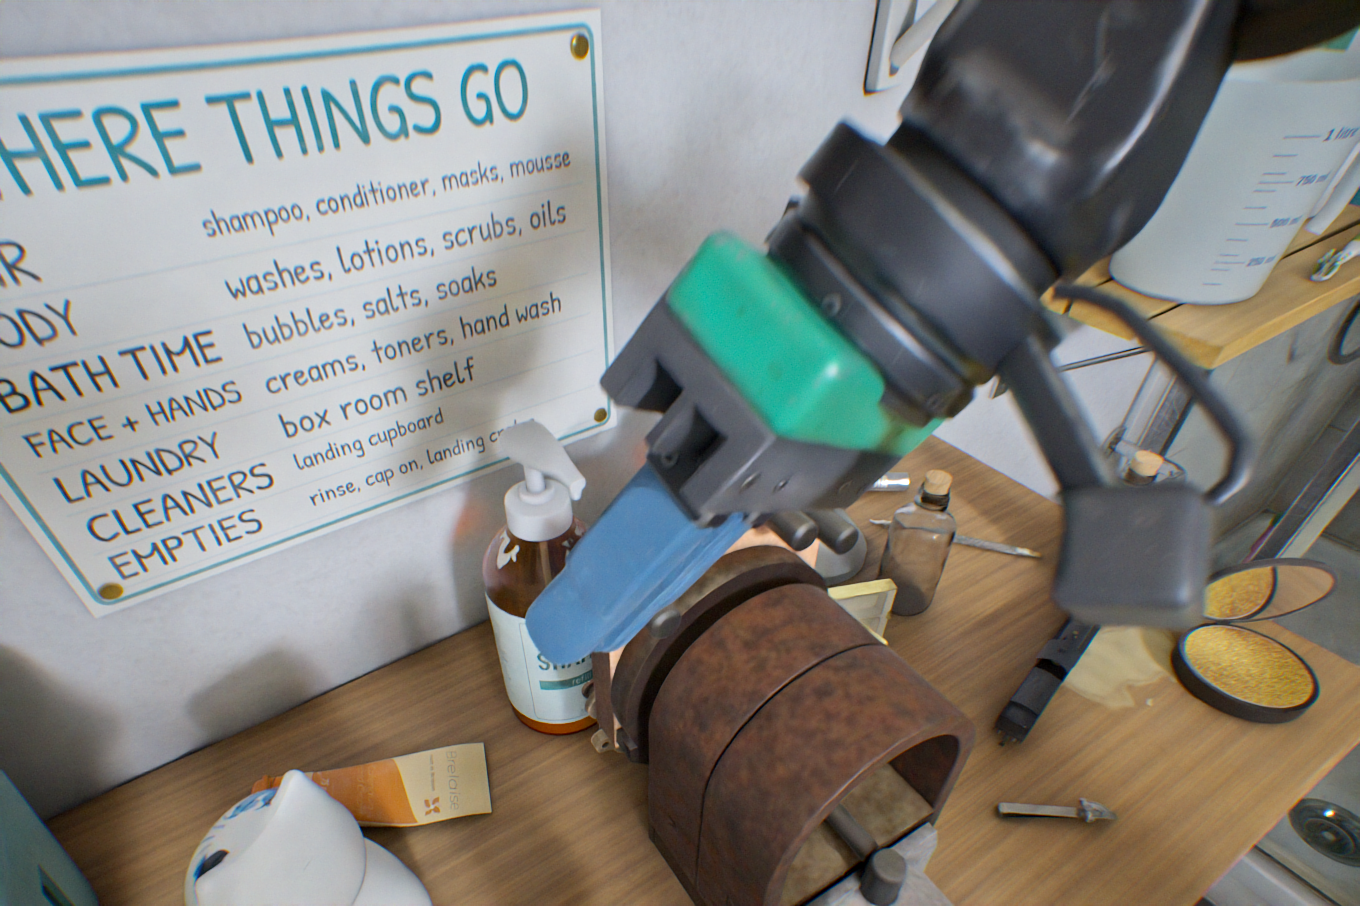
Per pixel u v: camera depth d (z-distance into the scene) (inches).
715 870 11.81
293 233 12.42
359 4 11.33
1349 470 33.26
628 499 6.67
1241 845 15.17
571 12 12.88
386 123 12.27
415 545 17.59
